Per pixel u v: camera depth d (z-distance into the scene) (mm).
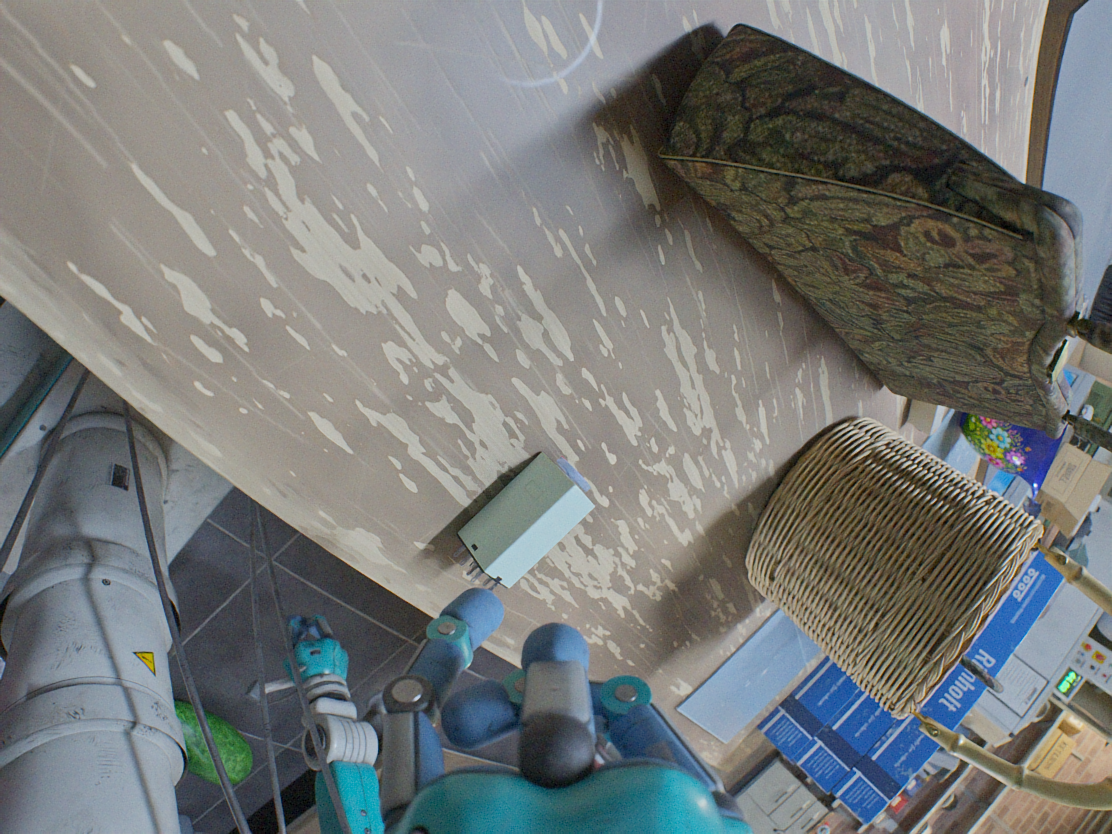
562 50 186
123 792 299
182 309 160
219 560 1064
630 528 345
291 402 195
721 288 289
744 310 308
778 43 194
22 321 590
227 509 1028
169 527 840
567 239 227
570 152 209
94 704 325
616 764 102
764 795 4854
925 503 358
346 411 209
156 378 164
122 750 323
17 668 340
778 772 4938
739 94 195
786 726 783
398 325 205
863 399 448
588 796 95
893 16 265
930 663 313
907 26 275
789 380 367
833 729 751
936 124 162
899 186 168
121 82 121
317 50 146
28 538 447
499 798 95
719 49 205
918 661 320
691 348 298
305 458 208
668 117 223
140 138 131
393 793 124
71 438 566
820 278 272
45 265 130
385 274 193
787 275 293
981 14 310
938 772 3176
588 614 366
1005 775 307
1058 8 377
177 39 124
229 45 132
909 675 327
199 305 163
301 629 731
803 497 405
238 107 142
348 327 195
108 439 583
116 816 284
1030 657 2863
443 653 171
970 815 4288
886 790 664
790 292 324
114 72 119
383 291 196
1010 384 284
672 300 274
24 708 308
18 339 595
